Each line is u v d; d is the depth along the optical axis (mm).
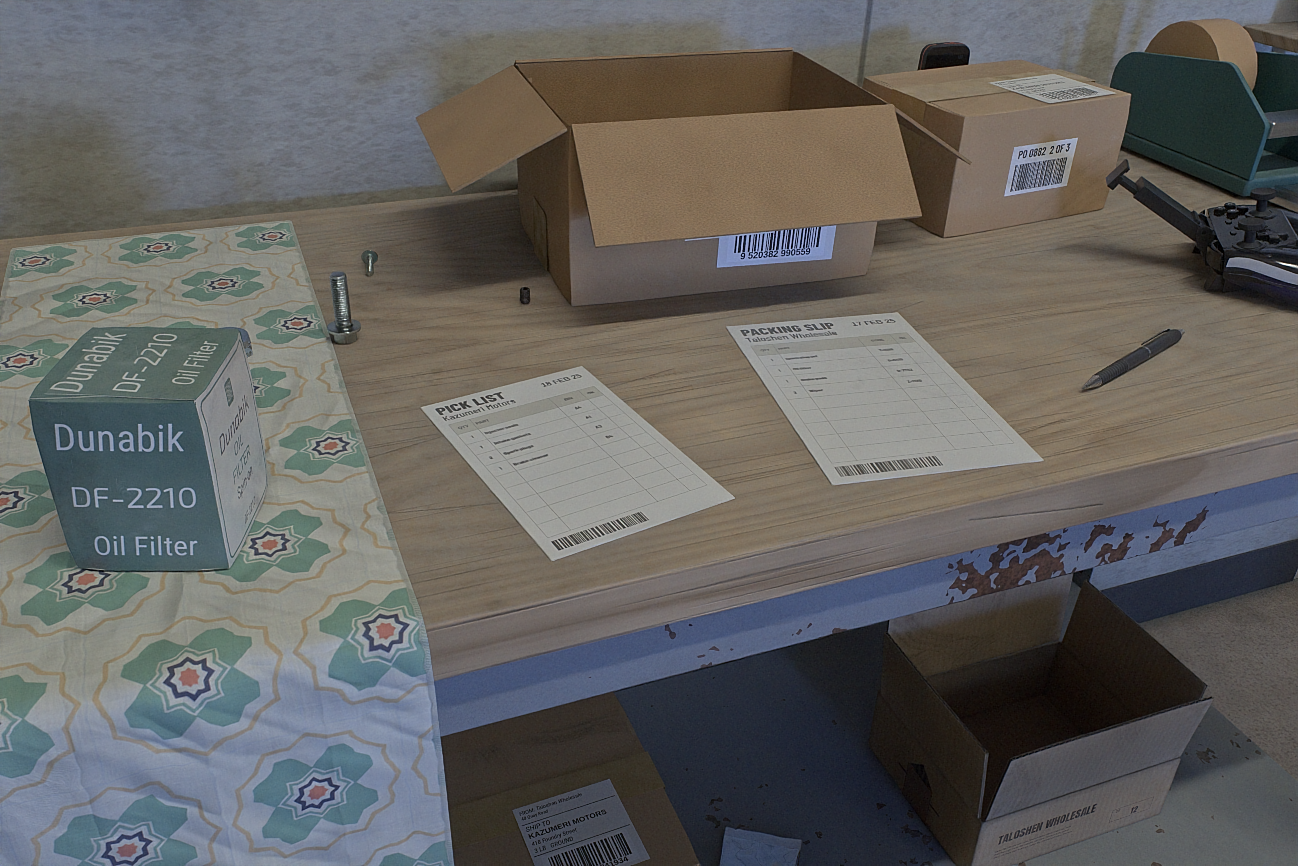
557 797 1094
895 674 1293
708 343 828
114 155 993
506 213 1043
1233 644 1914
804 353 816
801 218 823
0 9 910
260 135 1029
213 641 540
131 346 580
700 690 1475
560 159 835
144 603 564
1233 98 1113
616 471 677
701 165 815
